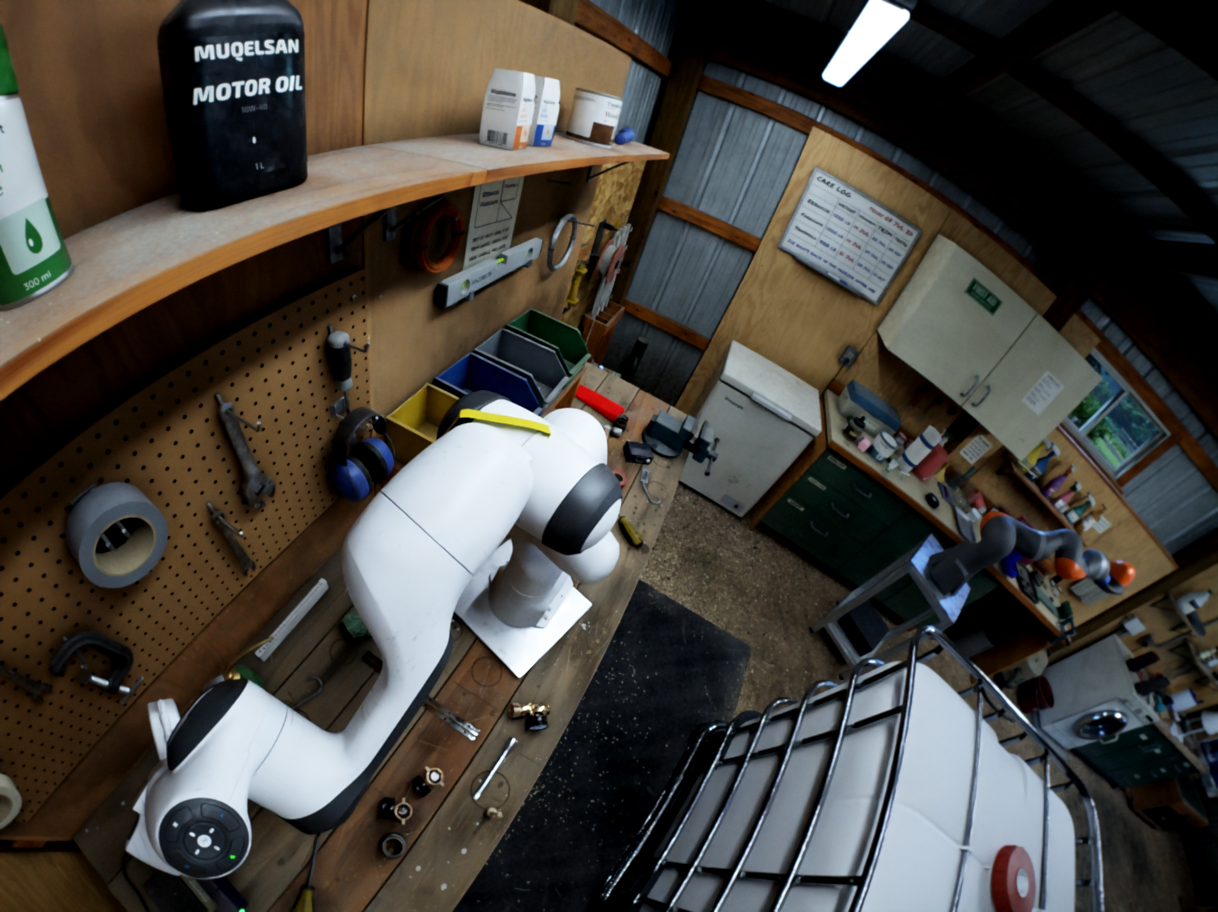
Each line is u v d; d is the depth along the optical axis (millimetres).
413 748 821
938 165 1087
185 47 173
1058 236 824
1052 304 974
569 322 2308
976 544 1237
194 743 290
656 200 2074
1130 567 684
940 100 785
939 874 445
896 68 908
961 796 546
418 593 330
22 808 402
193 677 762
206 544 612
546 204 1017
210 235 248
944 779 578
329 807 329
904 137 1118
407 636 339
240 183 281
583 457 422
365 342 708
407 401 963
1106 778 1255
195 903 482
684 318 2615
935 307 1298
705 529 2453
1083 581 1334
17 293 180
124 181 272
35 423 315
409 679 352
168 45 169
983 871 423
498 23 485
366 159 414
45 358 173
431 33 419
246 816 264
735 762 1250
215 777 268
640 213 2167
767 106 1461
